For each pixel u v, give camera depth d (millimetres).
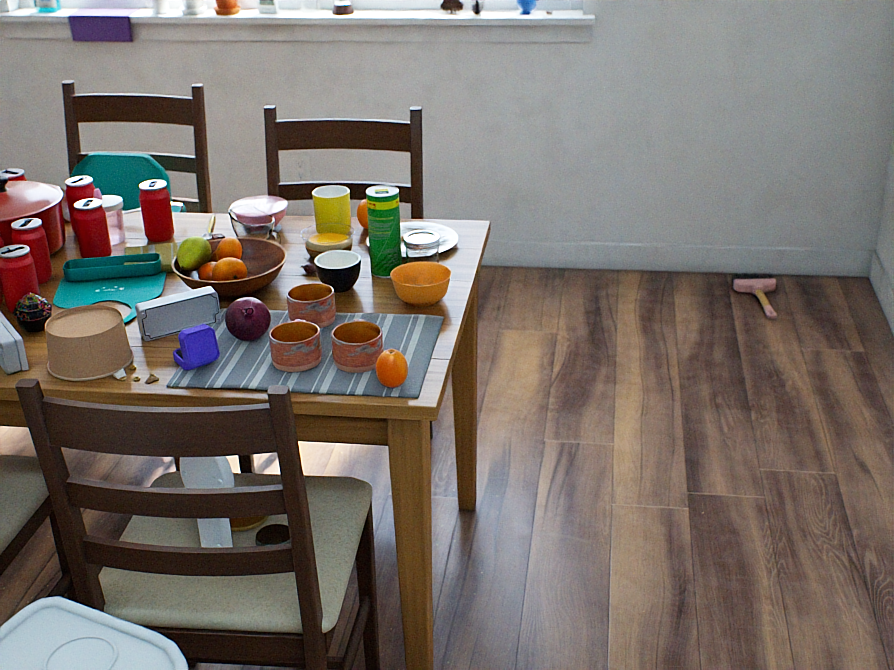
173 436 1711
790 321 3905
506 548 2860
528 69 4050
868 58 3882
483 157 4212
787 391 3497
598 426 3349
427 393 2020
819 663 2486
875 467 3130
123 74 4262
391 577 2773
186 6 4098
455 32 4016
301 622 1922
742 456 3193
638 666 2490
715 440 3267
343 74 4148
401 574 2186
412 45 4069
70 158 3278
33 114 4379
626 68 4003
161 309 2223
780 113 3999
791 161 4066
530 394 3521
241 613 1961
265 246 2491
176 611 1972
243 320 2180
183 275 2403
